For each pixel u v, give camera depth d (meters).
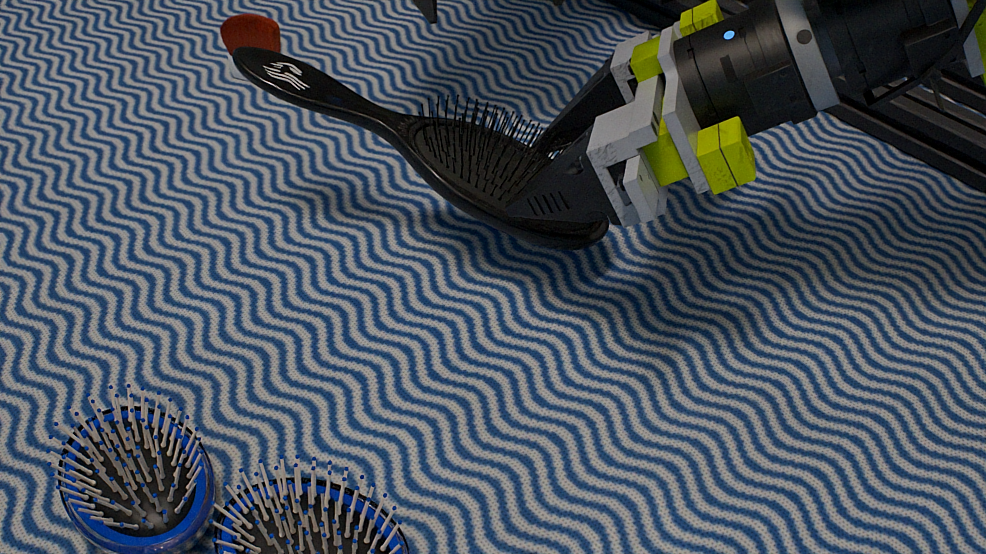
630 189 0.408
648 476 0.445
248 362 0.500
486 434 0.464
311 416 0.474
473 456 0.455
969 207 0.584
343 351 0.505
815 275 0.542
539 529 0.425
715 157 0.430
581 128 0.546
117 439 0.420
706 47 0.459
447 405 0.478
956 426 0.462
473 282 0.542
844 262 0.549
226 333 0.516
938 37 0.414
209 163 0.628
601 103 0.537
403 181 0.611
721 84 0.454
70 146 0.646
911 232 0.567
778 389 0.481
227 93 0.690
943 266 0.545
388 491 0.441
